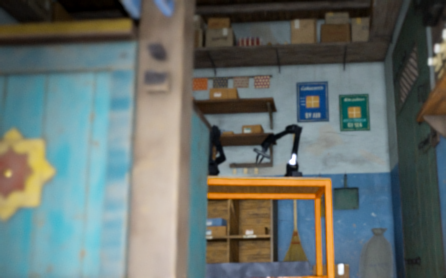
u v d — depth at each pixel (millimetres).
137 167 888
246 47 3039
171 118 905
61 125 911
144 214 870
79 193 883
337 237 3069
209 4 3156
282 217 3108
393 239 3053
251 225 3094
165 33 941
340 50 3107
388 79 3124
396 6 2596
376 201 3106
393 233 3060
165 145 895
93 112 914
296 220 3058
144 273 849
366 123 3211
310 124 3228
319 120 3228
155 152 893
